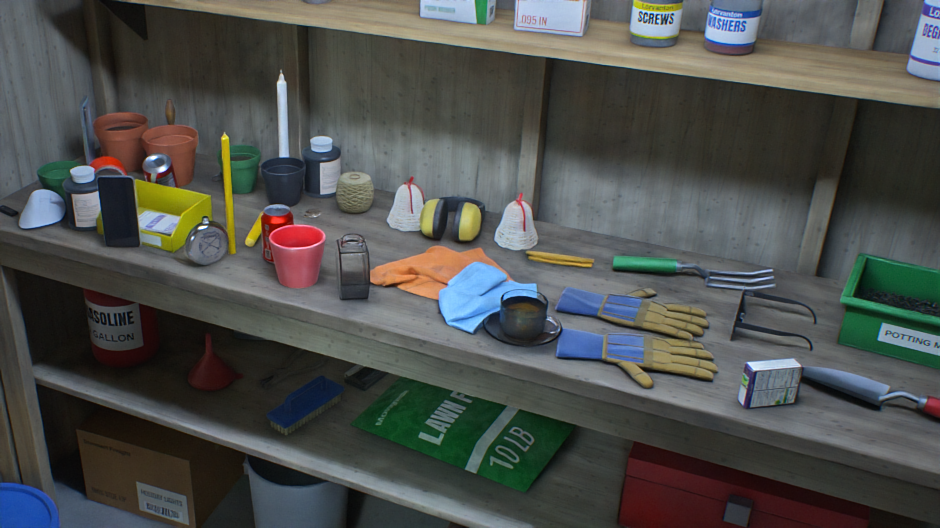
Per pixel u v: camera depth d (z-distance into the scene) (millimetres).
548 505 2143
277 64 2501
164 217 2284
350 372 2509
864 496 1637
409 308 1974
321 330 2015
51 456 2929
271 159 2393
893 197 1983
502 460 2161
